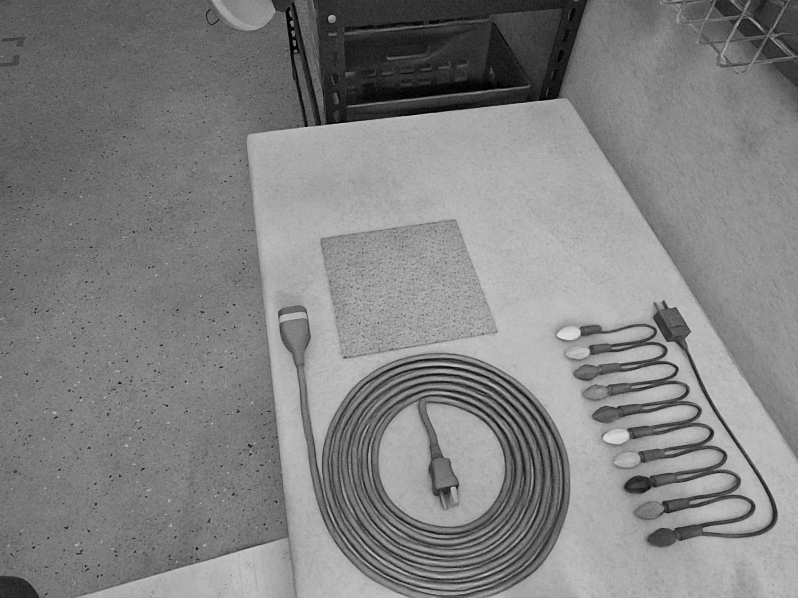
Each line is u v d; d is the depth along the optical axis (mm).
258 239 825
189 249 1761
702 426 668
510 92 1144
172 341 1572
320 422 662
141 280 1688
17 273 1690
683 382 699
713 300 788
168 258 1738
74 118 2102
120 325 1597
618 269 806
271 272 786
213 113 2141
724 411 685
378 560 573
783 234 658
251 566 818
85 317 1609
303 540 588
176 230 1804
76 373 1508
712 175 753
